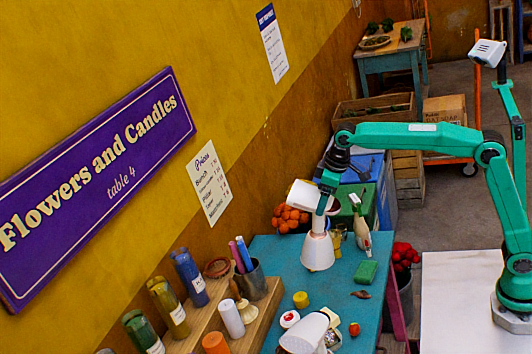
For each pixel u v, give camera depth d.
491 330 1.402
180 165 1.618
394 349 2.116
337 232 1.813
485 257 1.658
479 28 5.380
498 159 1.141
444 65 5.567
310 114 2.890
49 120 1.143
